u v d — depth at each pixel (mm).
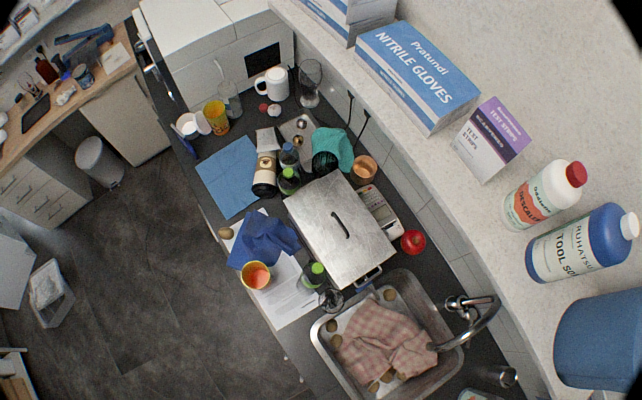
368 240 838
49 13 932
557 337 412
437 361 1052
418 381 996
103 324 1737
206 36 850
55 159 1587
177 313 1796
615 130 304
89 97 1249
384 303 1154
